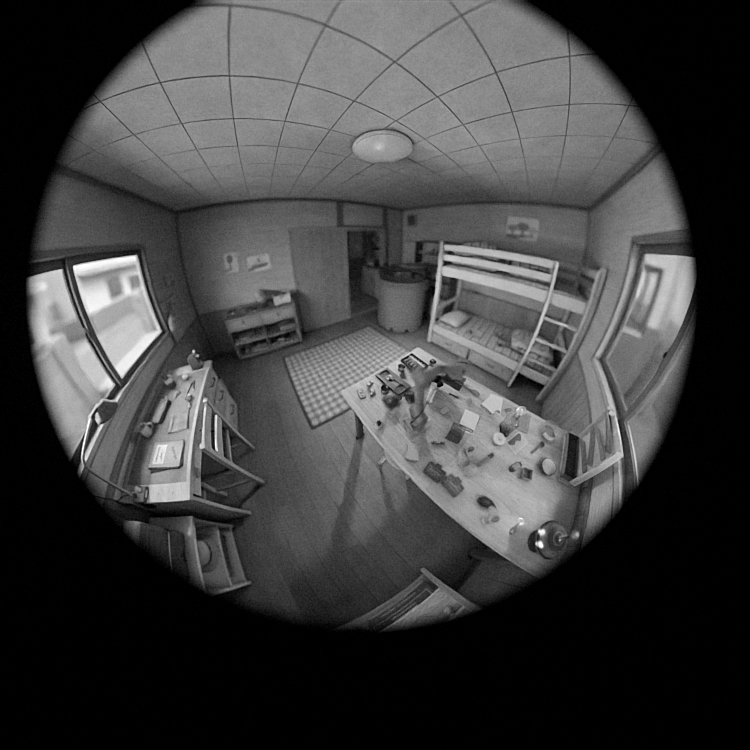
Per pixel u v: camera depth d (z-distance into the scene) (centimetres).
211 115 32.4
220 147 60.2
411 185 188.2
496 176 110.5
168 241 116.1
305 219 250.5
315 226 264.3
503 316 220.0
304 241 257.9
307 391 172.2
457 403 80.7
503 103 29.4
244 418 122.8
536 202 134.0
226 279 202.1
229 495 46.6
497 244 208.0
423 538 32.0
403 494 67.2
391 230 364.5
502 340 180.2
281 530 34.9
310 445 109.3
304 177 151.5
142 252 70.7
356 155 108.1
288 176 140.9
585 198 61.2
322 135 79.1
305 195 222.1
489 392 82.0
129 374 39.1
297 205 235.2
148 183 48.2
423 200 263.4
